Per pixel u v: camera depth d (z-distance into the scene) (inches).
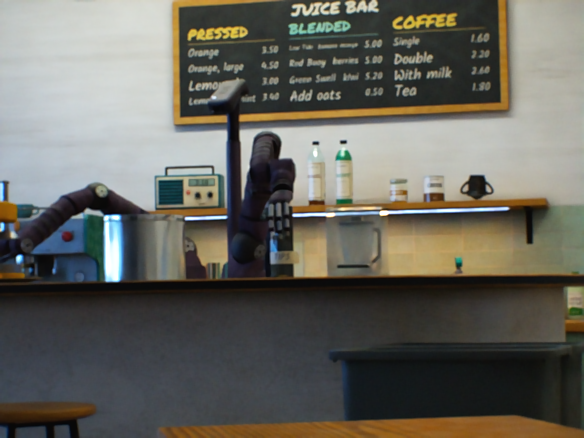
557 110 231.19
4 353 157.18
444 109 234.10
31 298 156.81
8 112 251.63
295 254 148.08
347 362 127.78
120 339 154.39
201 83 243.19
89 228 229.73
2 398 156.98
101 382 154.63
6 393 156.91
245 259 185.66
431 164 235.16
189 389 152.48
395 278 143.04
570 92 230.88
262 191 167.17
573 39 231.18
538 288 158.20
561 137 230.85
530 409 121.79
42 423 137.85
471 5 233.93
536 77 232.16
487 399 122.89
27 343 156.66
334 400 149.09
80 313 155.51
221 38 242.80
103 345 154.78
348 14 238.27
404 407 125.46
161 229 168.74
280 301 150.80
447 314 150.44
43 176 249.65
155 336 153.57
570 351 128.45
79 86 249.01
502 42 232.59
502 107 232.09
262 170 167.78
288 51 240.18
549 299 160.36
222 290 145.77
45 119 250.07
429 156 235.30
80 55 249.24
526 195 231.61
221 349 151.93
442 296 150.37
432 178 228.60
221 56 242.65
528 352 121.06
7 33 252.37
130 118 246.72
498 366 122.67
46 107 250.14
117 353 154.39
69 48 249.74
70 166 248.67
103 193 193.97
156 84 246.00
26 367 156.55
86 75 248.83
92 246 230.84
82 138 248.44
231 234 194.59
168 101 245.40
